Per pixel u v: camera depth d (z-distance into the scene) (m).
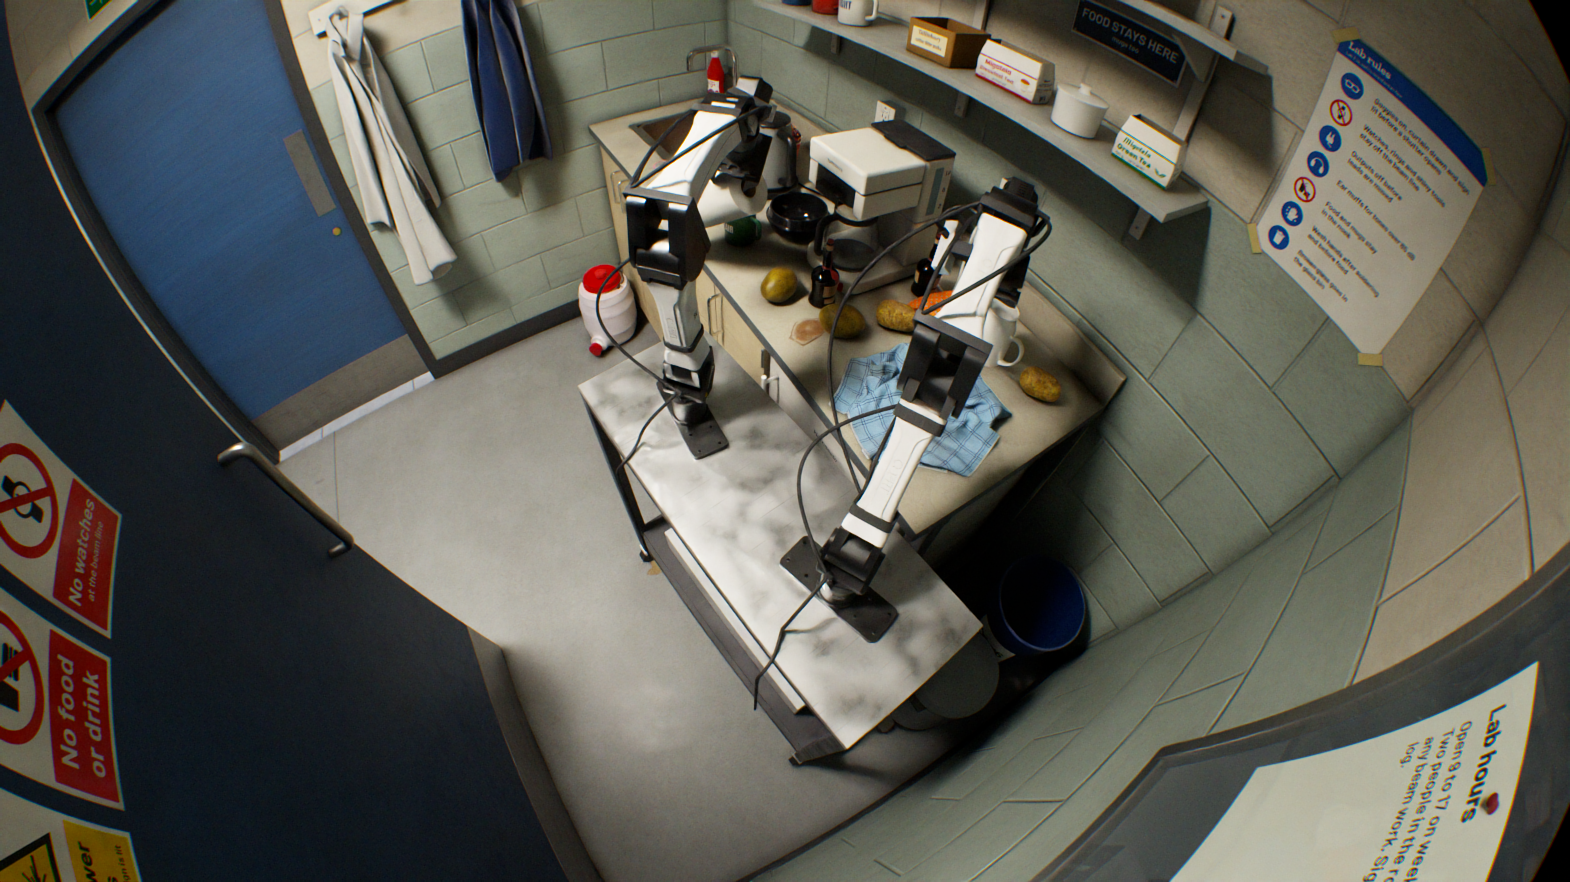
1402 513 0.299
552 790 1.315
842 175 0.997
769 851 1.285
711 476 0.966
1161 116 0.657
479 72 1.305
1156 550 1.053
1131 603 1.175
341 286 1.704
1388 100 0.258
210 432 0.525
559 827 1.188
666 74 1.766
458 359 2.238
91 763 0.129
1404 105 0.235
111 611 0.237
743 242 1.297
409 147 1.368
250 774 0.347
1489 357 0.196
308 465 1.964
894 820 1.030
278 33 0.862
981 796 0.805
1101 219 0.885
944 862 0.602
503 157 1.547
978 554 1.650
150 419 0.384
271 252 1.406
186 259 1.152
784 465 0.981
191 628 0.362
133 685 0.232
